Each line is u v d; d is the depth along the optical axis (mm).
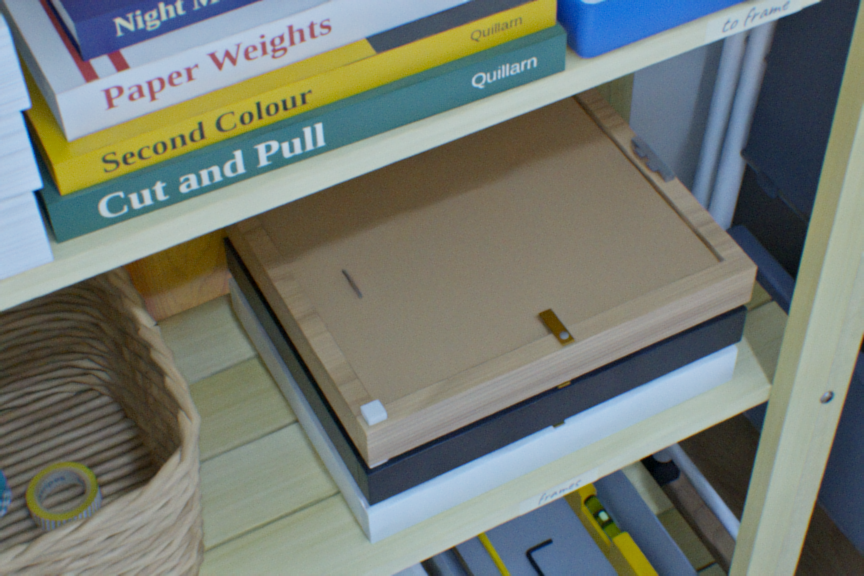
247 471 1037
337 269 1007
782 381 1057
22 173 640
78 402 1072
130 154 673
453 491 1000
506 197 1048
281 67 695
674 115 1332
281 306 996
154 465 1034
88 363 1059
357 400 930
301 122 700
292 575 983
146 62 658
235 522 1010
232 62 680
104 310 1011
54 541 830
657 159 1056
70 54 662
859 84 853
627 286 993
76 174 666
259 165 706
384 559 989
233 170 701
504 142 1084
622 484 1381
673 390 1049
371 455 931
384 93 711
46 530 999
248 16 677
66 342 1045
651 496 1443
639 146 1065
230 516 1014
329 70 693
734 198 1325
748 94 1240
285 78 690
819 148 1175
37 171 643
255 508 1017
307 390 1009
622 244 1017
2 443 1050
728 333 1035
